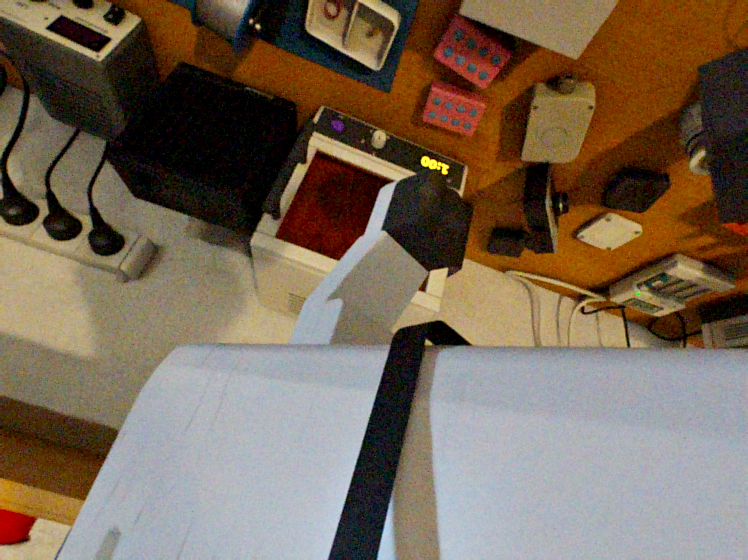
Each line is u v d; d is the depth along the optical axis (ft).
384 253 0.259
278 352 0.209
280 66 1.403
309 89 1.460
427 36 1.165
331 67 1.342
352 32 1.201
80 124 1.576
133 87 1.442
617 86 1.144
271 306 1.704
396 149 1.476
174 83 1.443
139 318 1.674
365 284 0.260
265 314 1.822
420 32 1.160
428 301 1.250
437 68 1.247
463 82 1.266
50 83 1.394
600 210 1.610
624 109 1.201
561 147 1.290
